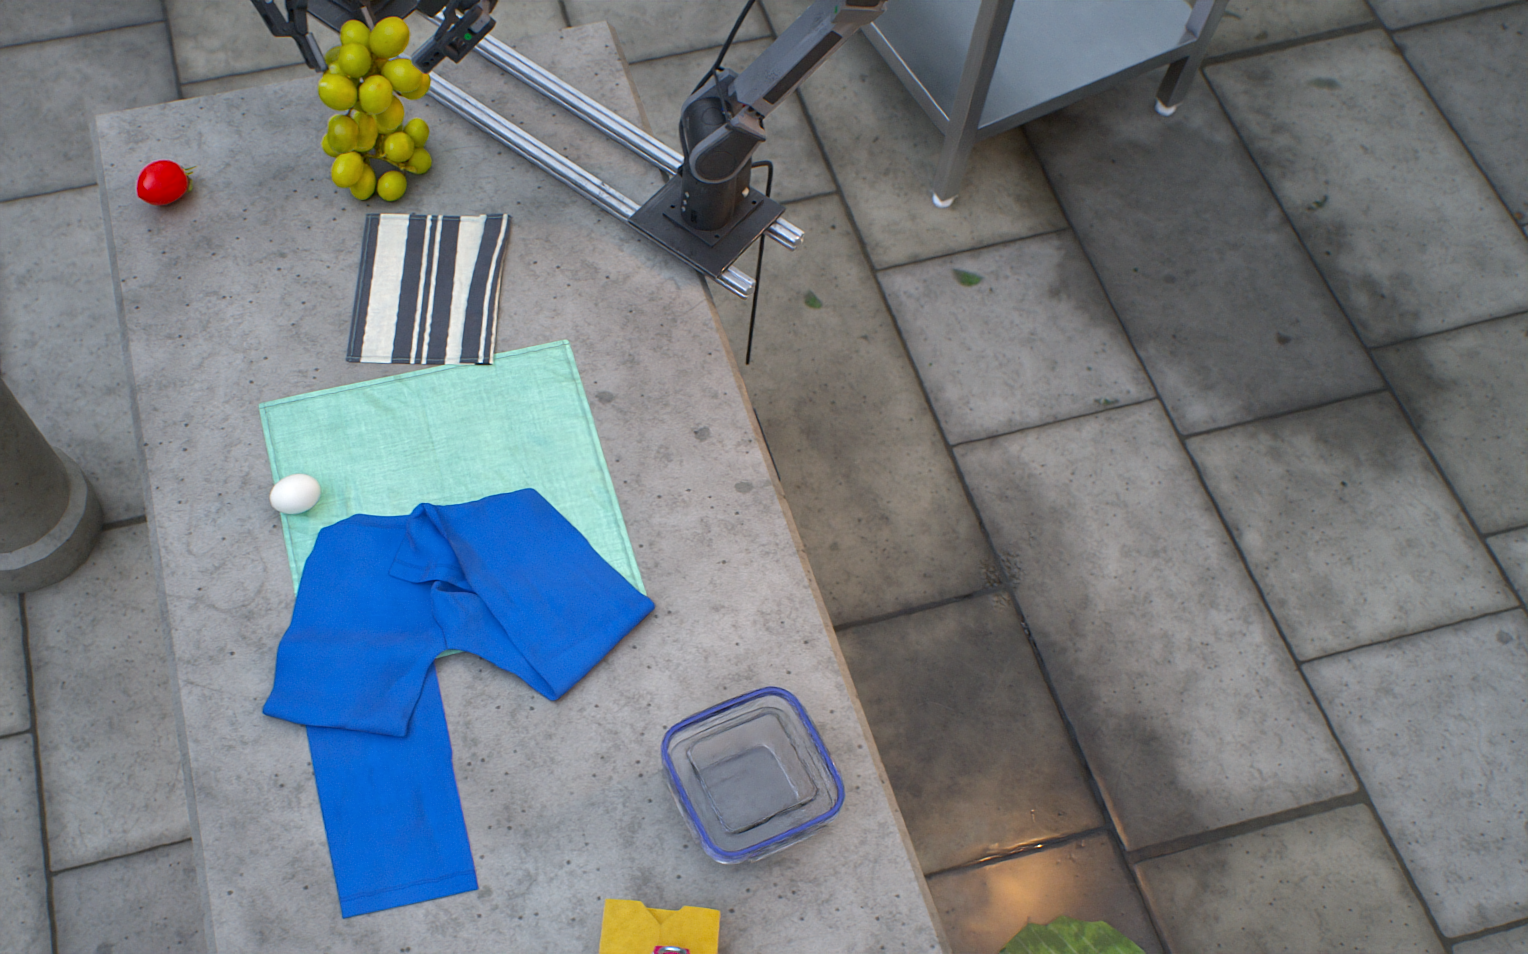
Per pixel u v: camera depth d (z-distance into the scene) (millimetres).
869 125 2916
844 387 2637
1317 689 2376
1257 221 2808
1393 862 2248
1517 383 2642
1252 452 2577
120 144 1820
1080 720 2350
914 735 2337
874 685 2376
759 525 1583
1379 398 2628
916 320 2704
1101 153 2884
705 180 1635
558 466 1613
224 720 1479
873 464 2564
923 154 2883
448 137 1829
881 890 1403
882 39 2758
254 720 1479
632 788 1448
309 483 1558
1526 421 2606
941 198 2793
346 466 1613
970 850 2253
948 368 2656
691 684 1499
